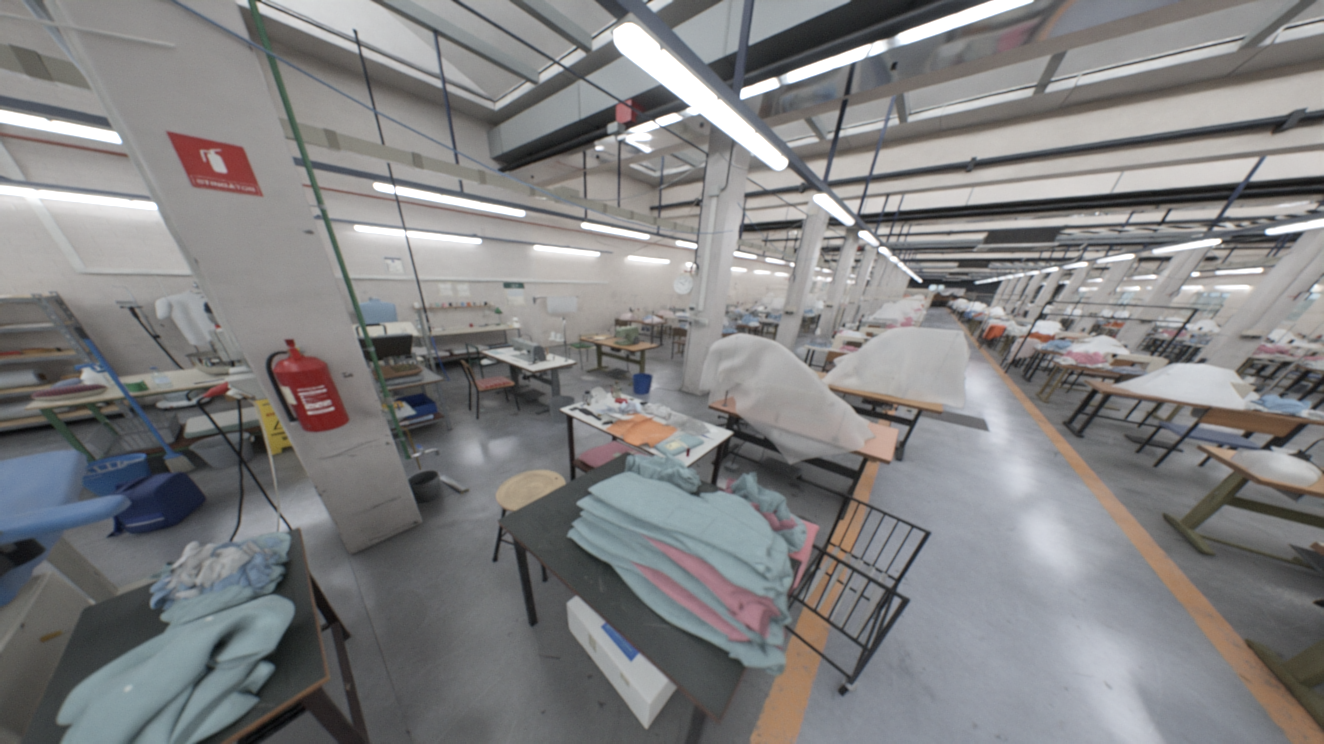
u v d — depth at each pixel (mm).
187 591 857
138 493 1777
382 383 1626
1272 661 1364
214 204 1078
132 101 924
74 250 2901
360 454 1625
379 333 3274
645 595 816
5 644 771
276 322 1268
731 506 913
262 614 764
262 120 1095
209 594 870
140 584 1522
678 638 722
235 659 708
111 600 879
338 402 1385
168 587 864
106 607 861
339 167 2902
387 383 2680
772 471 2519
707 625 730
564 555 975
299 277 1275
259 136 1101
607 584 868
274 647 730
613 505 960
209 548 942
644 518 884
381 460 1705
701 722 682
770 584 698
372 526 1778
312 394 1293
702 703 604
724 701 605
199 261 1092
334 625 1280
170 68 949
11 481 1227
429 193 3427
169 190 1010
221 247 1116
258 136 1100
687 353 4235
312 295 1318
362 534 1753
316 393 1301
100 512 904
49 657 847
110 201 2869
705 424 1926
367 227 4169
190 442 2500
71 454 1410
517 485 1663
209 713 643
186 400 3438
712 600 719
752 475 1109
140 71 918
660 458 1385
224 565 898
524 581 1286
